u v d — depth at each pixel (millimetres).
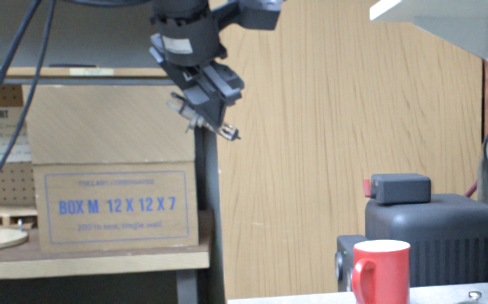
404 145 1626
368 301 1003
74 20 2066
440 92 1626
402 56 1592
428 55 1606
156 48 817
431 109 1628
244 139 1540
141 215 1574
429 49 1604
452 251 1282
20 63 2050
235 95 759
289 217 1590
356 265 970
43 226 1524
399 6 920
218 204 2248
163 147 1555
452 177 1666
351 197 1617
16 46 651
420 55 1601
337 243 1488
